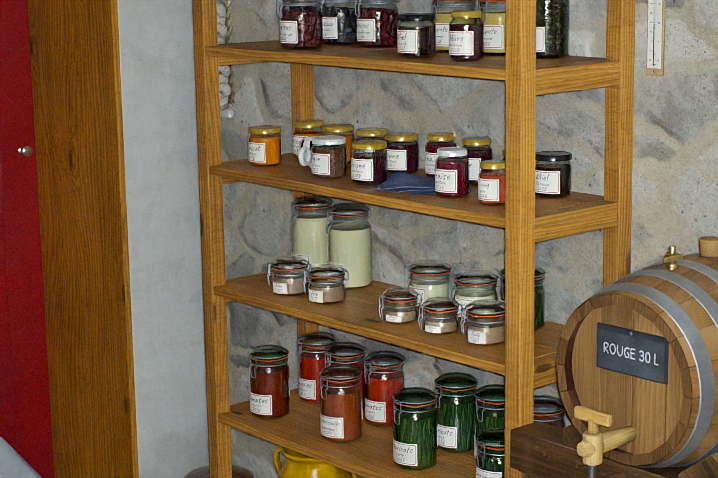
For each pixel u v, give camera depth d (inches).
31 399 189.83
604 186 132.87
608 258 133.66
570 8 135.27
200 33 153.61
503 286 138.02
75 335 184.88
